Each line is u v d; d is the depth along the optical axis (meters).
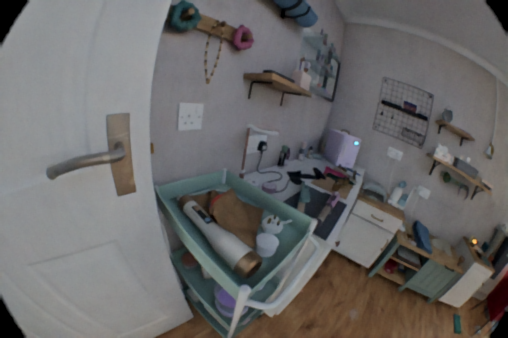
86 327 0.145
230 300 0.431
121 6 0.097
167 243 0.506
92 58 0.114
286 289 0.259
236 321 0.278
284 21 0.553
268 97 0.706
